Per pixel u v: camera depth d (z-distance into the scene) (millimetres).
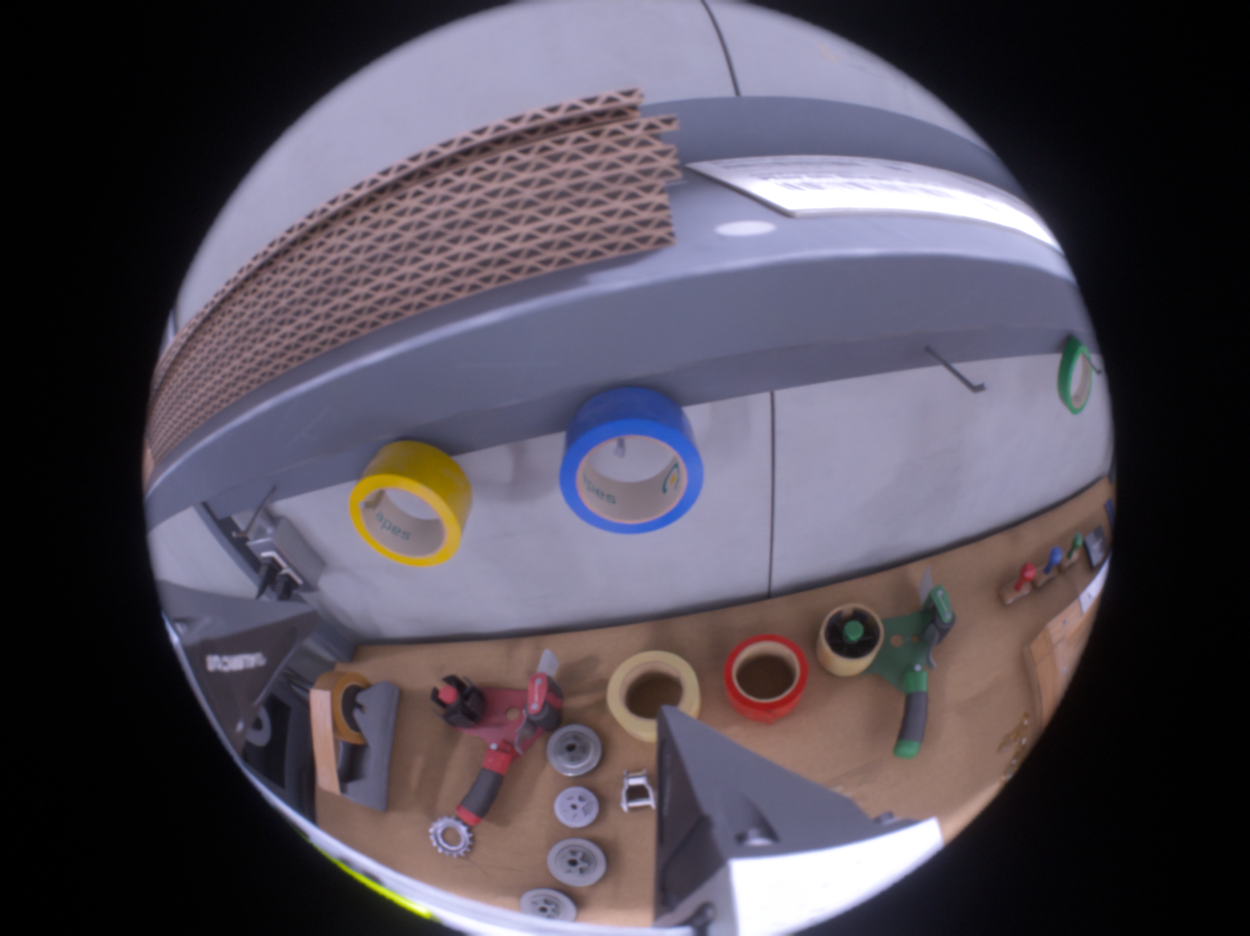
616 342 92
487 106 244
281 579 501
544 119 71
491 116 251
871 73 205
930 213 98
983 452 497
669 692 564
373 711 541
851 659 487
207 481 107
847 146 245
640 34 208
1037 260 75
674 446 326
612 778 487
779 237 91
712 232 101
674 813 72
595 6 180
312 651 789
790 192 121
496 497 504
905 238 84
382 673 654
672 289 84
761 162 202
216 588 648
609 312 87
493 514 521
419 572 592
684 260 87
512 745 538
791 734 482
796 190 123
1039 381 417
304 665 851
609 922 324
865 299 86
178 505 114
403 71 199
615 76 237
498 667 637
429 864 394
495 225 92
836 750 449
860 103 236
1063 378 323
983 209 108
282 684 615
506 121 70
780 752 468
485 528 537
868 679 505
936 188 133
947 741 398
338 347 105
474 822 428
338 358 97
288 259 86
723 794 67
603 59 225
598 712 560
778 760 461
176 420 113
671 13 189
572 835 433
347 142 237
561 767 493
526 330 88
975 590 540
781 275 83
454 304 100
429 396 97
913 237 84
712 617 635
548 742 522
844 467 501
